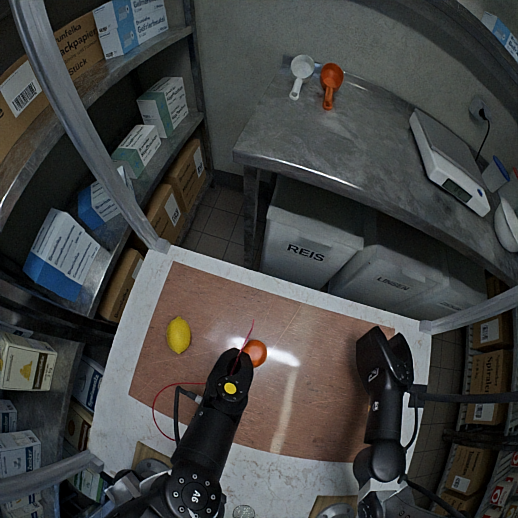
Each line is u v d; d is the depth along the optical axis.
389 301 0.920
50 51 0.095
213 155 1.305
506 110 0.297
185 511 0.115
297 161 0.446
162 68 0.809
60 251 0.481
